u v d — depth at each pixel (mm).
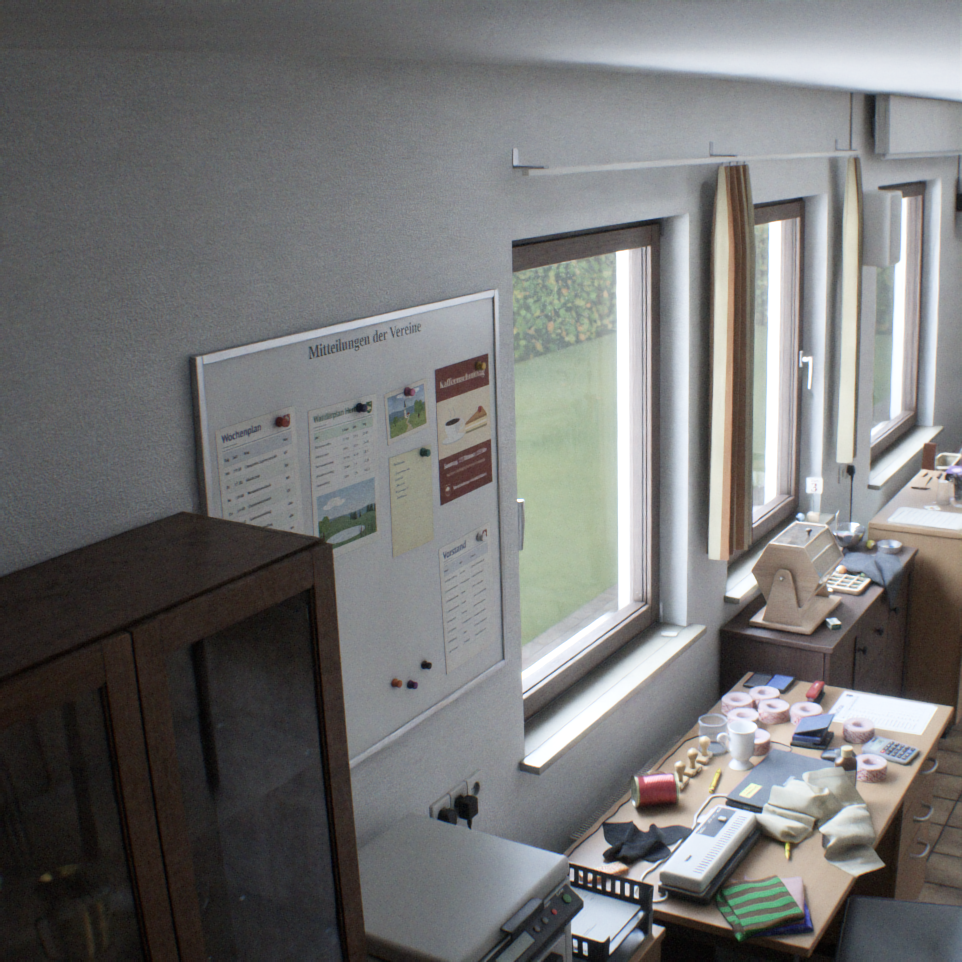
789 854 3158
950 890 4224
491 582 3028
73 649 1545
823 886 3024
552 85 3081
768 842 3235
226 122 2132
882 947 3197
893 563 4965
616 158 3412
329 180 2391
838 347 5327
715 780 3544
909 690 5366
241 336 2224
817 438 5250
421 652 2794
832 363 5273
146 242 2002
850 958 3154
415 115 2608
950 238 7058
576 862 3159
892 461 6321
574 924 2808
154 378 2049
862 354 5658
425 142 2649
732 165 3940
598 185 3338
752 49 2358
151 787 1662
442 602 2850
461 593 2916
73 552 1900
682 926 2956
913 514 5371
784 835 3216
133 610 1667
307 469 2400
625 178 3470
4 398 1783
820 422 5230
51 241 1831
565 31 1899
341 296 2460
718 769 3610
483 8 1504
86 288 1902
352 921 2088
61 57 1802
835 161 5084
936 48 2215
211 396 2155
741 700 4018
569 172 3025
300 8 1421
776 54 2515
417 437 2710
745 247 3988
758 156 4096
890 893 3740
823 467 5296
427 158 2662
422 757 2854
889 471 6140
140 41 1761
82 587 1750
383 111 2513
